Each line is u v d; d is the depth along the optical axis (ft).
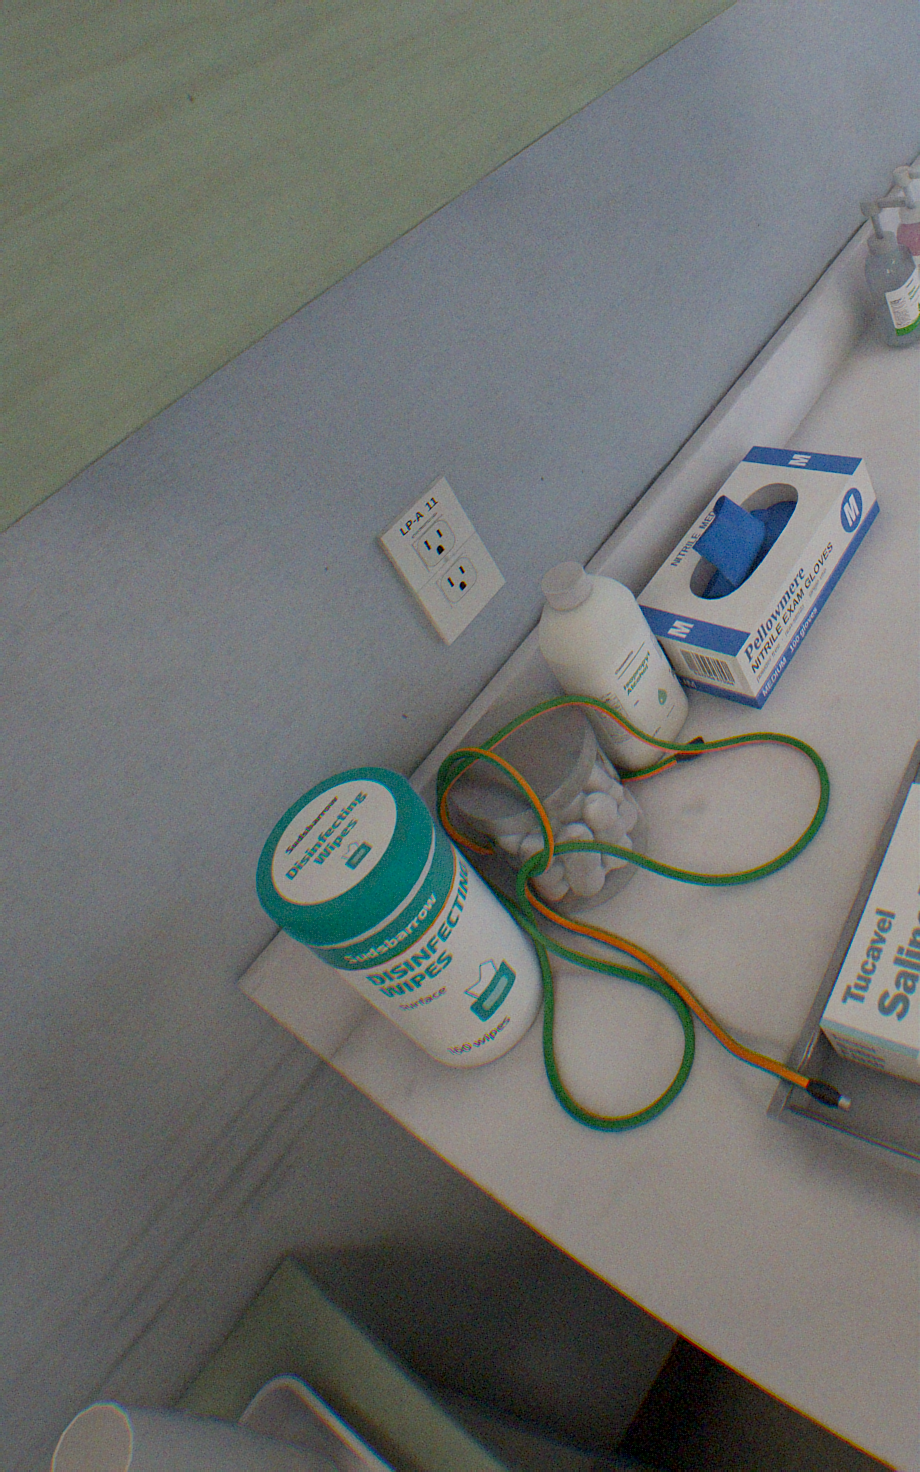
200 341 0.944
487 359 2.583
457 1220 2.364
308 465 2.159
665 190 3.179
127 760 1.802
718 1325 1.378
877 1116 1.606
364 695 2.252
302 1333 1.758
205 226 0.950
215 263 0.958
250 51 0.989
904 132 4.581
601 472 2.923
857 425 3.524
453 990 1.815
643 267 3.089
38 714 1.675
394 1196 2.212
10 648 1.644
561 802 2.051
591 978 2.036
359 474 2.265
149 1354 1.664
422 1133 1.815
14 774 1.631
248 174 0.988
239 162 0.980
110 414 0.872
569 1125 1.759
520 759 2.152
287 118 1.023
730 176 3.466
